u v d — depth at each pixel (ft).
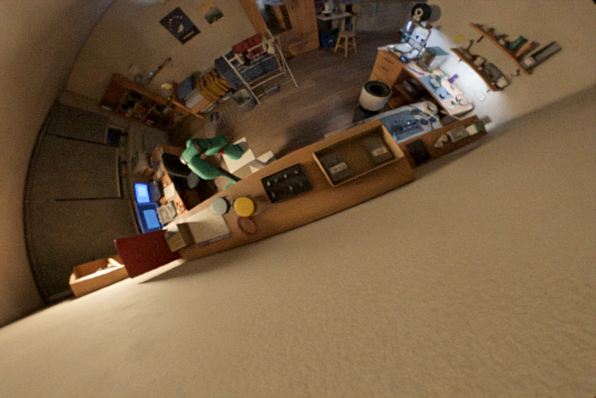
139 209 4.258
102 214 3.117
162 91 5.385
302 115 5.971
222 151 3.496
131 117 5.169
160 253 1.414
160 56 3.116
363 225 0.560
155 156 5.555
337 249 0.440
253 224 1.308
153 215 4.784
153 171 5.580
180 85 5.075
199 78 5.259
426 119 2.489
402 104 4.508
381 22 2.990
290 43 4.569
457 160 0.784
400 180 0.990
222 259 0.993
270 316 0.212
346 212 1.006
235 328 0.189
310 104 5.831
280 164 1.229
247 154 4.198
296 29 3.632
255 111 6.545
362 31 3.910
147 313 0.271
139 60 2.592
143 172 5.331
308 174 1.176
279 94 6.163
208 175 2.464
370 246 0.355
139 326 0.185
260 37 3.005
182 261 1.703
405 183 0.982
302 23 3.268
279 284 0.344
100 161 3.353
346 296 0.204
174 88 5.189
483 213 0.169
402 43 2.071
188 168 5.055
